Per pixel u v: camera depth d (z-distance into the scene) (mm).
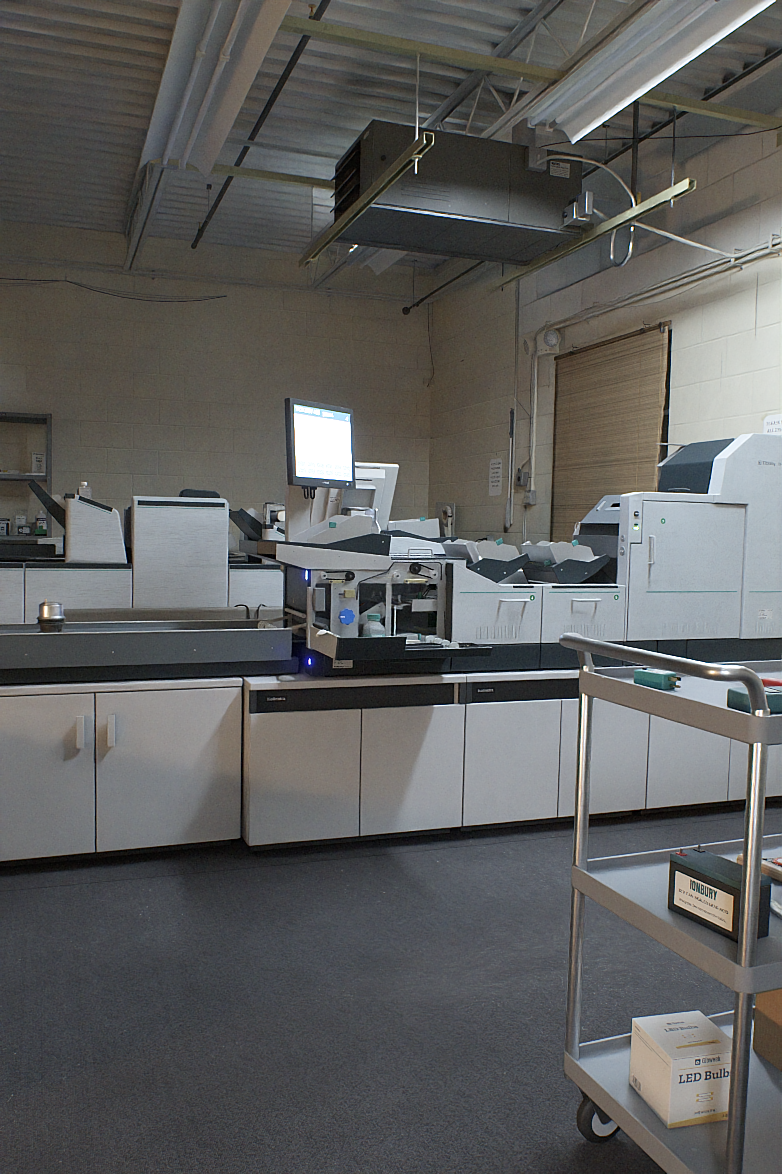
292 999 2232
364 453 8310
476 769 3389
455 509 7968
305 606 3280
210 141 4412
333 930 2623
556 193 4780
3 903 2748
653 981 2355
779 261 4415
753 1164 1437
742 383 4662
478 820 3406
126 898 2812
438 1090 1877
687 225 5055
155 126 4226
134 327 7596
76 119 4620
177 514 4082
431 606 3409
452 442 8023
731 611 3755
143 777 3073
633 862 1748
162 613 3959
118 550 4024
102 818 3034
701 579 3696
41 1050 1984
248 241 7675
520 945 2551
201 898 2827
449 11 4232
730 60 4591
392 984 2317
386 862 3169
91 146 5787
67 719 2974
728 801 3846
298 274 8006
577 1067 1672
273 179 5175
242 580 4196
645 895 1607
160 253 7622
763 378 4524
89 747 3004
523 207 4725
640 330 5356
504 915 2750
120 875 2995
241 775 3237
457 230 4852
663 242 5256
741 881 1421
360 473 4307
